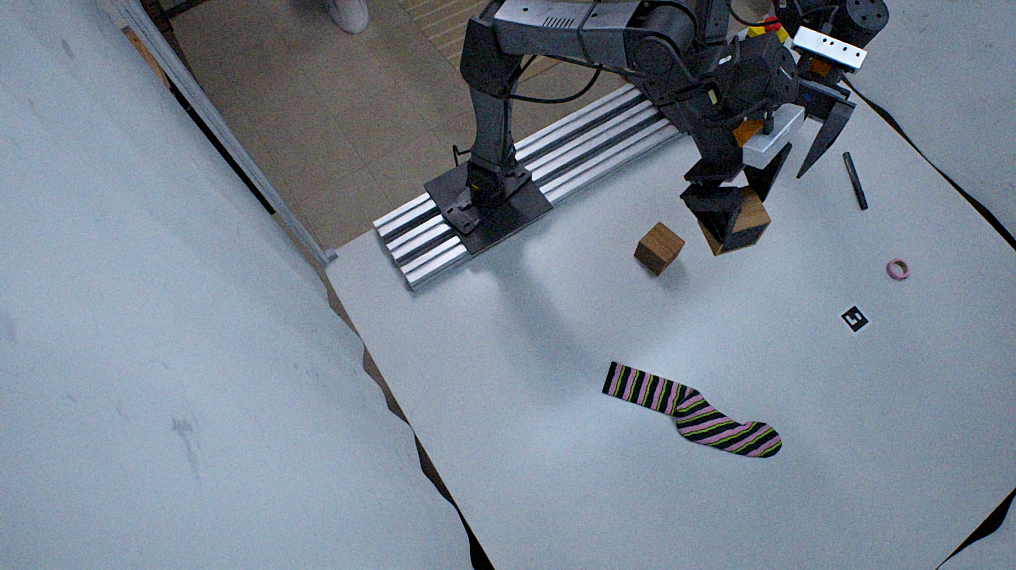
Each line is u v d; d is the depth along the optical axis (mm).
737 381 992
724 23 1005
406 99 2278
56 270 197
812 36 659
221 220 552
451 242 1066
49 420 149
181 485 199
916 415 958
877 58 1148
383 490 501
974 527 881
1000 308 1030
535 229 1118
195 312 337
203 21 2505
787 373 995
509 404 987
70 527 138
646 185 1151
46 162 236
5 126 214
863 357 1002
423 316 1053
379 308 1062
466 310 1056
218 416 257
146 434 194
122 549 154
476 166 956
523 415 979
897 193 1133
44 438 144
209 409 252
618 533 902
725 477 930
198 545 193
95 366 182
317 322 800
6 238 175
